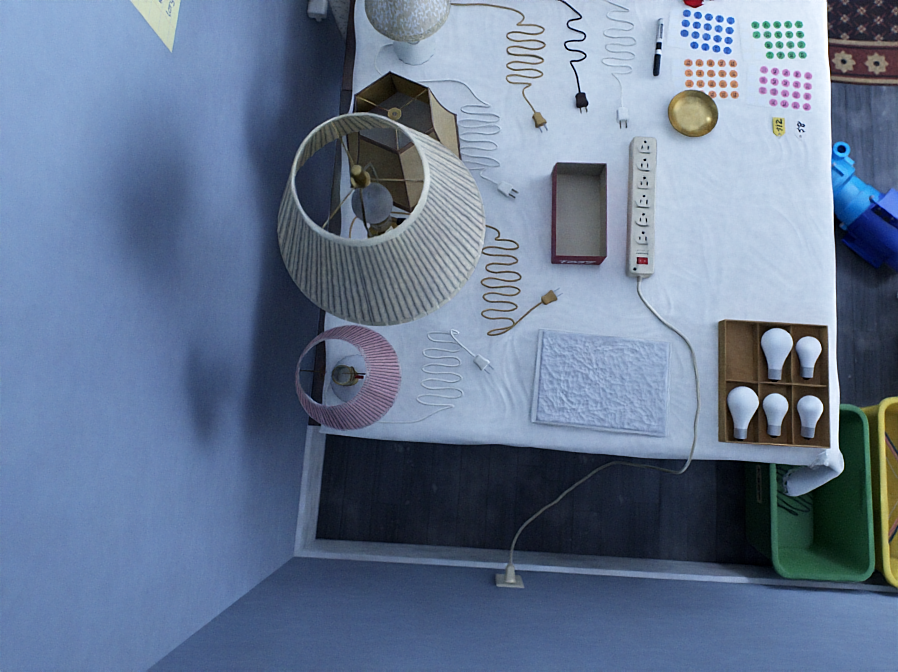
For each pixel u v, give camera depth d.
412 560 1.882
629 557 2.069
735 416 1.325
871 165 2.283
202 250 1.146
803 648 1.330
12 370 0.693
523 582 1.740
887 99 2.323
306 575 1.679
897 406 1.963
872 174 2.277
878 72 2.331
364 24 1.498
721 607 1.606
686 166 1.449
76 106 0.773
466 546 2.071
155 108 0.956
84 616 0.855
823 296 1.404
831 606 1.674
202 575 1.232
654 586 1.782
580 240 1.416
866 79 2.326
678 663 1.204
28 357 0.717
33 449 0.734
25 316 0.708
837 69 2.331
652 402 1.349
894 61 2.337
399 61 1.484
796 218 1.432
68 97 0.757
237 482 1.390
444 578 1.732
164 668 1.045
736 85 1.479
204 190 1.140
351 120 0.935
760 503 1.959
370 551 1.931
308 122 1.760
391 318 1.028
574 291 1.403
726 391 1.367
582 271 1.410
